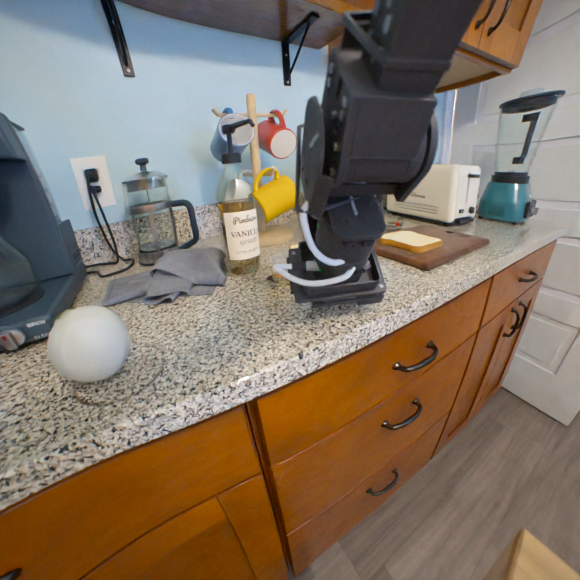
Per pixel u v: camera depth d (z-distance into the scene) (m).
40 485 0.177
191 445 0.270
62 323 0.204
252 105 0.563
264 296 0.404
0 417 0.206
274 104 0.744
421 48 0.100
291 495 0.426
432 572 0.684
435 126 0.143
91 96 0.520
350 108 0.119
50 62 0.477
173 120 0.625
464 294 0.499
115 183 0.607
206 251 0.480
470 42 0.637
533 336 1.094
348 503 0.595
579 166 0.836
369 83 0.119
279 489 0.397
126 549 0.272
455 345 0.566
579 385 0.970
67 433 0.188
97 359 0.207
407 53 0.101
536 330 1.078
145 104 0.577
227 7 0.520
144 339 0.313
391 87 0.116
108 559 0.265
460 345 0.587
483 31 0.649
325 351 0.294
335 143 0.144
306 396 0.340
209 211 0.751
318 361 0.294
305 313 0.353
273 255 0.580
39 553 0.218
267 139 0.599
